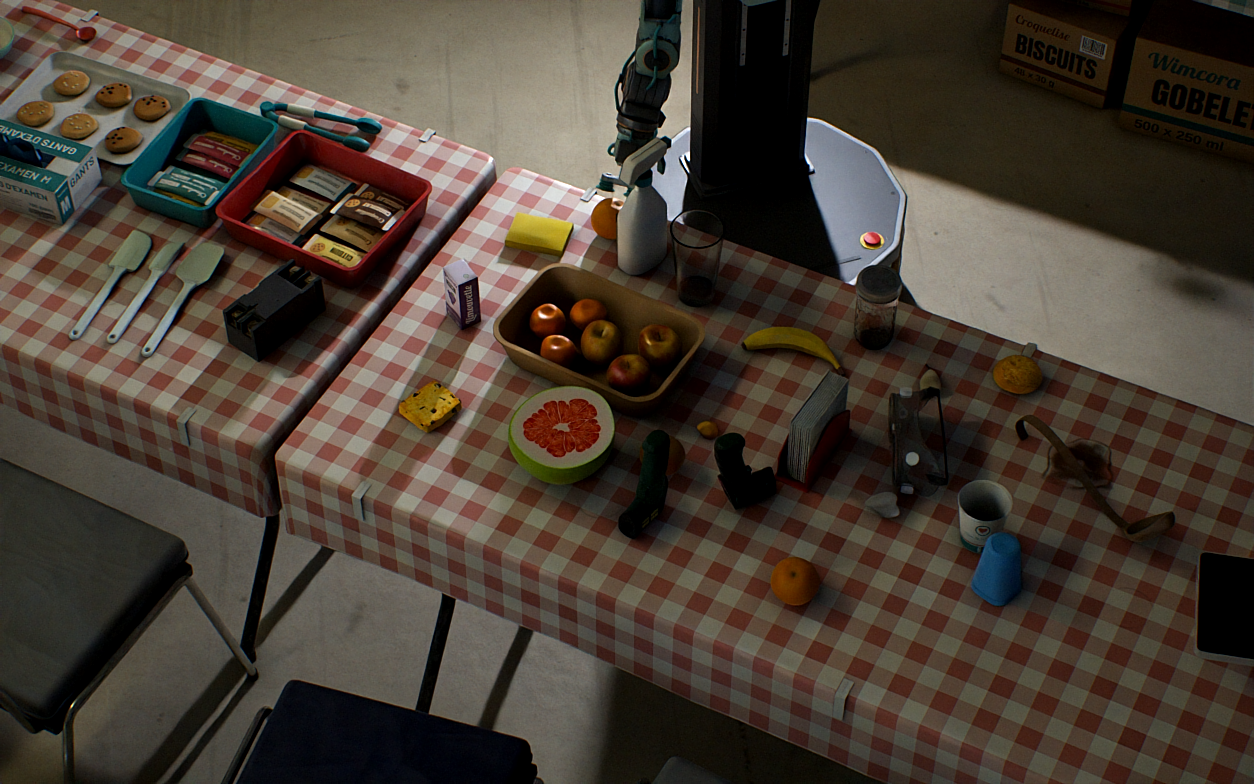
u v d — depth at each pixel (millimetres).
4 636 3696
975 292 4857
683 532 3478
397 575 4355
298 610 4300
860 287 3637
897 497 3524
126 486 4501
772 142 4638
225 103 4136
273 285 3721
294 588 4335
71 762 3688
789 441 3491
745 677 3364
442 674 4203
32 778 4057
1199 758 3211
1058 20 5146
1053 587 3409
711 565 3436
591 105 5257
